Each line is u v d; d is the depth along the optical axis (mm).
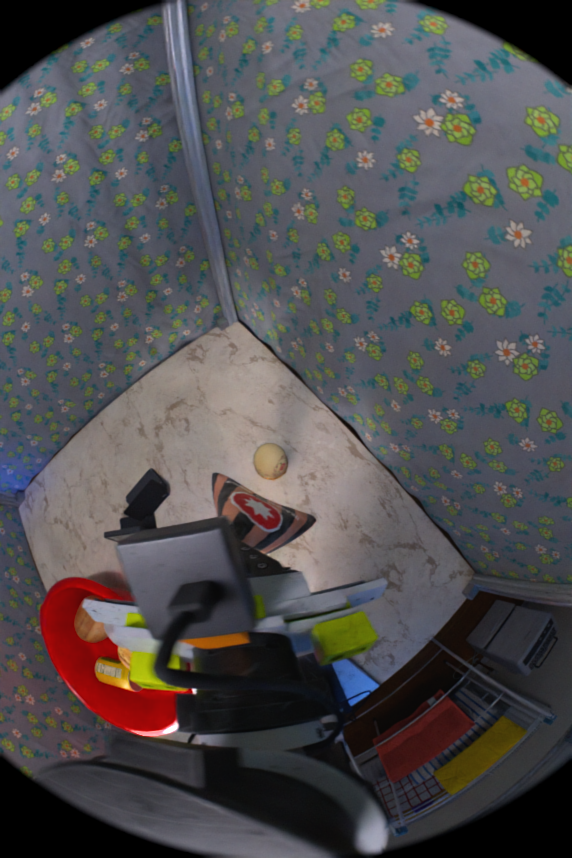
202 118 181
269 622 96
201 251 466
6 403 319
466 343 203
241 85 106
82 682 215
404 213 161
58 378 413
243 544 184
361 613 107
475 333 187
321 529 481
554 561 194
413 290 223
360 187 167
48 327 323
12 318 241
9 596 238
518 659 431
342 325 352
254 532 232
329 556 459
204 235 420
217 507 274
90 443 547
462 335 203
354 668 341
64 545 435
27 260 198
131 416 577
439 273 185
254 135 183
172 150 227
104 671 260
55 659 207
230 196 322
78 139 101
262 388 604
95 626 306
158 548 68
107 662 285
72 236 237
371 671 346
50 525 451
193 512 491
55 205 169
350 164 151
